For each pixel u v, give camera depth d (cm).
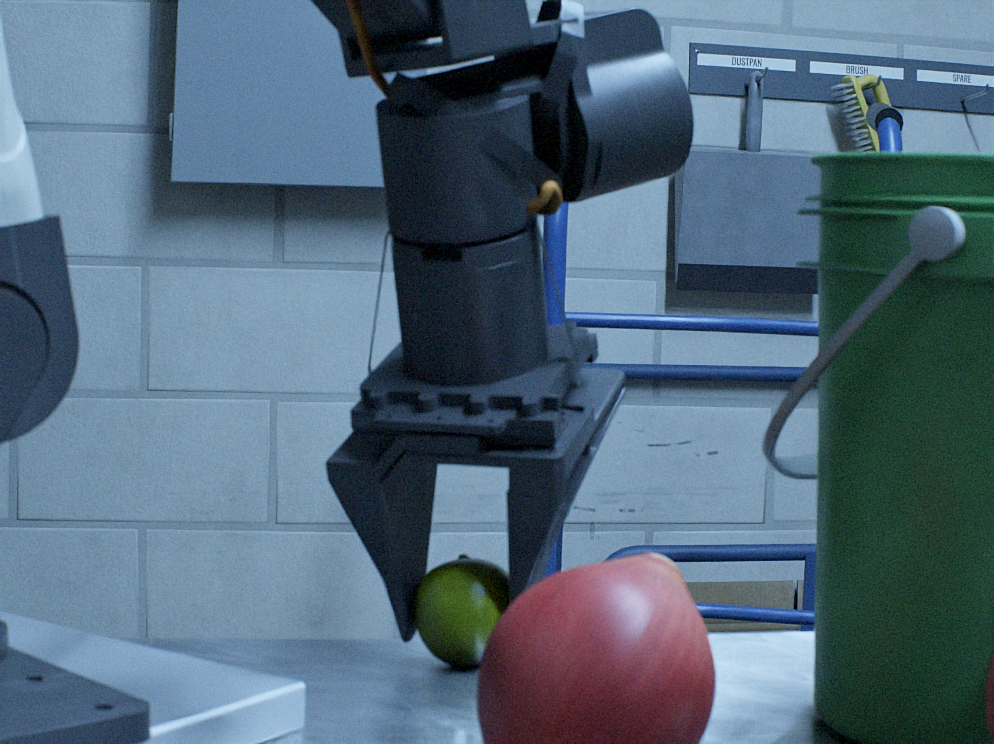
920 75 278.3
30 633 63.0
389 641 71.6
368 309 266.2
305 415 265.9
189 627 265.5
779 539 281.5
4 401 52.2
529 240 64.7
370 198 264.8
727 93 272.7
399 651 70.0
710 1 271.5
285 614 268.1
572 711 47.8
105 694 51.8
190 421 262.8
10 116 53.0
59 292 53.7
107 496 261.5
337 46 251.0
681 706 48.6
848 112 277.3
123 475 261.6
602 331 273.1
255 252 262.4
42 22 253.4
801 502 281.7
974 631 54.2
